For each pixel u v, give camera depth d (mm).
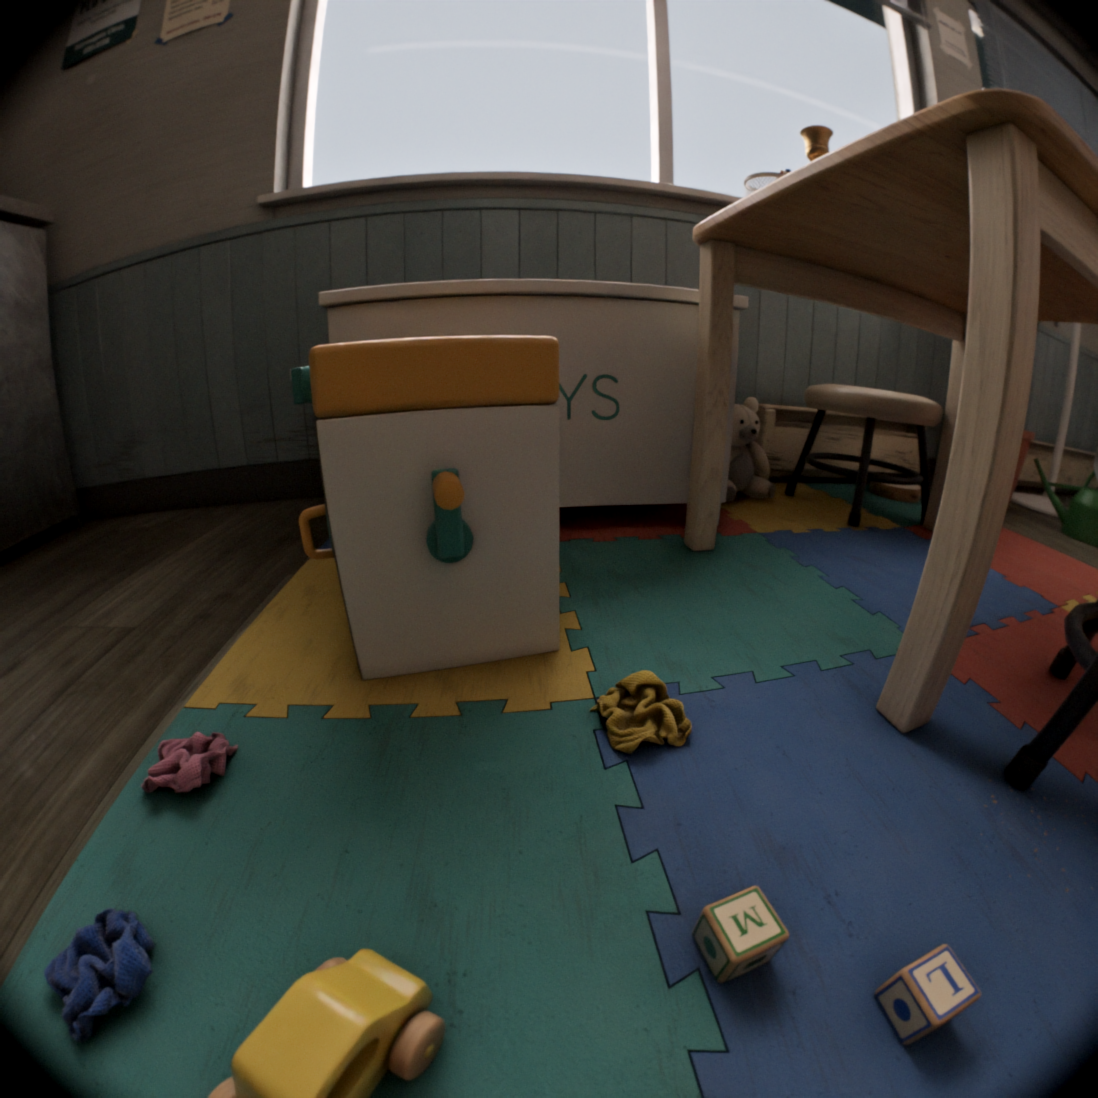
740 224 475
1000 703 330
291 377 340
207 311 861
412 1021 131
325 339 947
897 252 455
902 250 443
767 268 582
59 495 810
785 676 410
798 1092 108
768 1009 149
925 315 654
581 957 186
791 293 604
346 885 216
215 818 241
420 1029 128
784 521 880
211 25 549
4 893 131
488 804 283
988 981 125
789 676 410
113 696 342
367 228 866
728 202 922
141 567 658
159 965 139
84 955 115
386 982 142
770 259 577
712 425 646
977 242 203
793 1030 137
